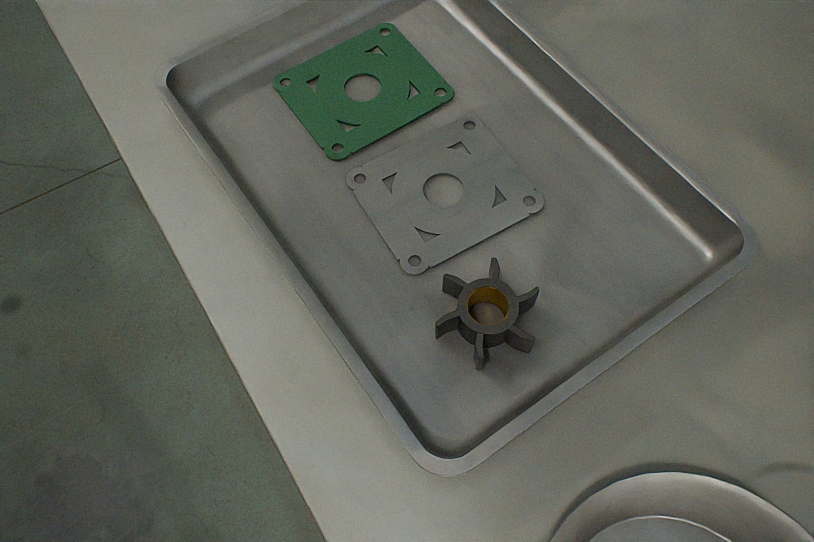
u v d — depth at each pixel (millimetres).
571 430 368
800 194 434
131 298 1413
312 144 459
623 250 415
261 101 477
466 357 386
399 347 389
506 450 364
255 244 427
